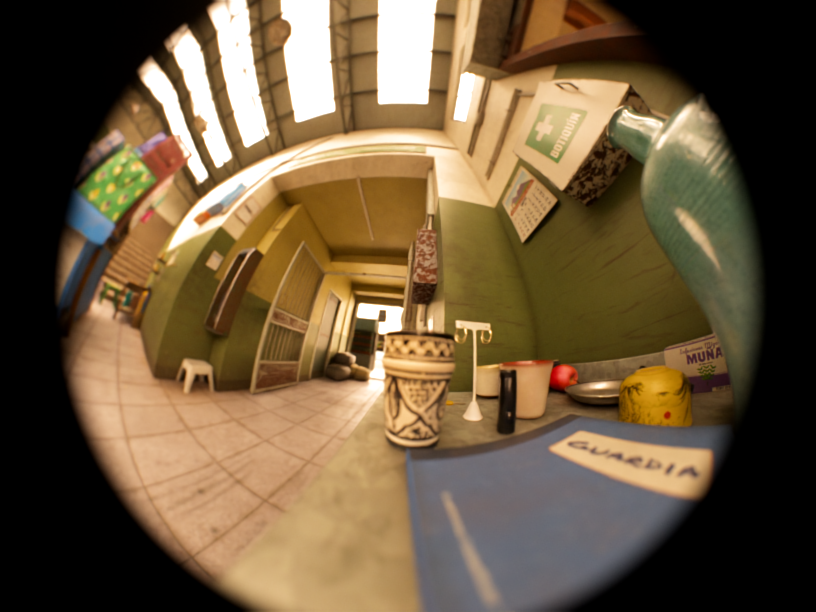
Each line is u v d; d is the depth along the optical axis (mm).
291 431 735
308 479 366
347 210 2037
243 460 258
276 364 1474
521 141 299
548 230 397
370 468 67
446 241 626
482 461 63
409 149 1337
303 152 1813
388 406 119
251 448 370
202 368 561
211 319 834
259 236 1426
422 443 97
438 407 114
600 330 206
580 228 262
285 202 1726
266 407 901
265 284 1431
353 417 1342
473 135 930
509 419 117
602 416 69
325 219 2186
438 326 562
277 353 1640
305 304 2339
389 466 73
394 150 1305
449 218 702
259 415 727
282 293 1760
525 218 501
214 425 320
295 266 1984
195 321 645
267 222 1502
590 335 233
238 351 1009
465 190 870
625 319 142
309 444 671
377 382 3602
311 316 2392
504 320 479
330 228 2394
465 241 633
